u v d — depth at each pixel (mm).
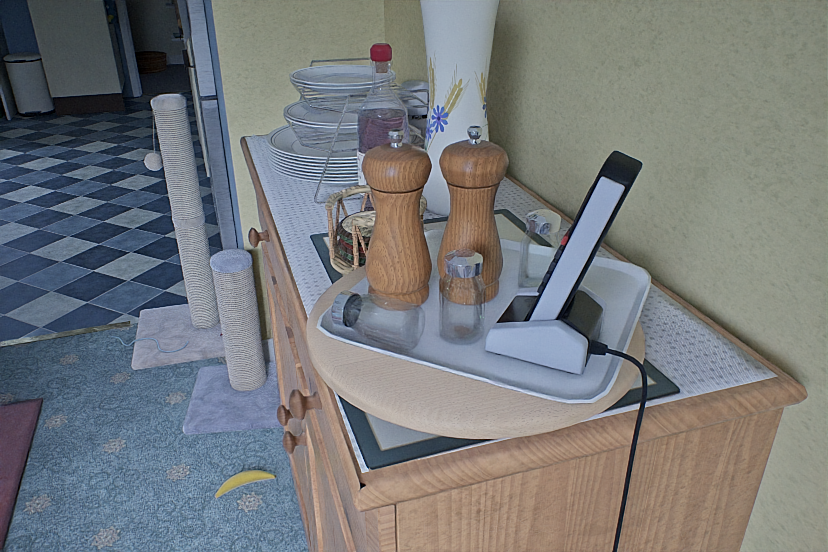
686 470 636
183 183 2074
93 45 4985
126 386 2059
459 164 555
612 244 948
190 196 2102
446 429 487
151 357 2158
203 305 2273
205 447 1812
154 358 2153
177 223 2135
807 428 672
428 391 511
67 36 4906
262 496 1654
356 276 683
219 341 2241
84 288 2632
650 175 845
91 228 3172
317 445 888
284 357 1385
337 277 778
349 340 562
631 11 832
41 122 4979
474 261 528
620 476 608
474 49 872
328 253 837
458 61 877
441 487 516
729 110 706
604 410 569
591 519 623
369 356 553
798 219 644
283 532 1554
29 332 2342
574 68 972
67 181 3780
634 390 592
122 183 3746
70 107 5158
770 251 682
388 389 513
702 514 677
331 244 802
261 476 1692
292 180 1117
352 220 744
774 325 692
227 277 1813
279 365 1546
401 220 573
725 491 672
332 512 826
